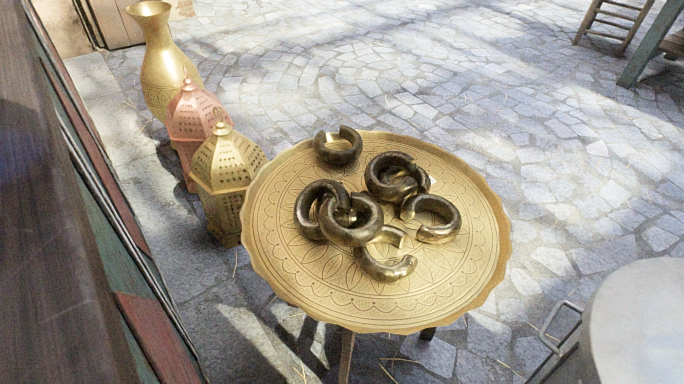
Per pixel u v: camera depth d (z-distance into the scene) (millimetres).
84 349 120
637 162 1542
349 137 797
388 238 614
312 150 810
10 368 115
